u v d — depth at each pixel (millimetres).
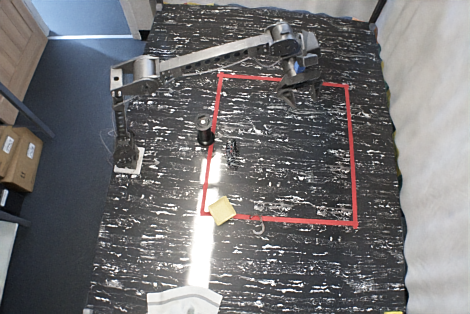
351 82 1446
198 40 1520
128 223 1167
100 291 1064
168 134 1316
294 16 1605
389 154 1305
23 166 1905
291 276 1108
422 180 1068
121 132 1022
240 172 1259
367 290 1088
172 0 1607
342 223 1186
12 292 1740
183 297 1060
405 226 1900
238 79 1431
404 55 1273
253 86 1418
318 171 1268
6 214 1656
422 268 1014
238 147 1300
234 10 1610
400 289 1088
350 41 1550
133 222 1169
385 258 1134
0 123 2206
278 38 764
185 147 1295
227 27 1559
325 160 1287
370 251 1145
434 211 999
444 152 959
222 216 1183
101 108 2275
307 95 1408
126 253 1123
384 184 1252
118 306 1047
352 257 1136
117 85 788
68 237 1899
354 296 1080
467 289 769
